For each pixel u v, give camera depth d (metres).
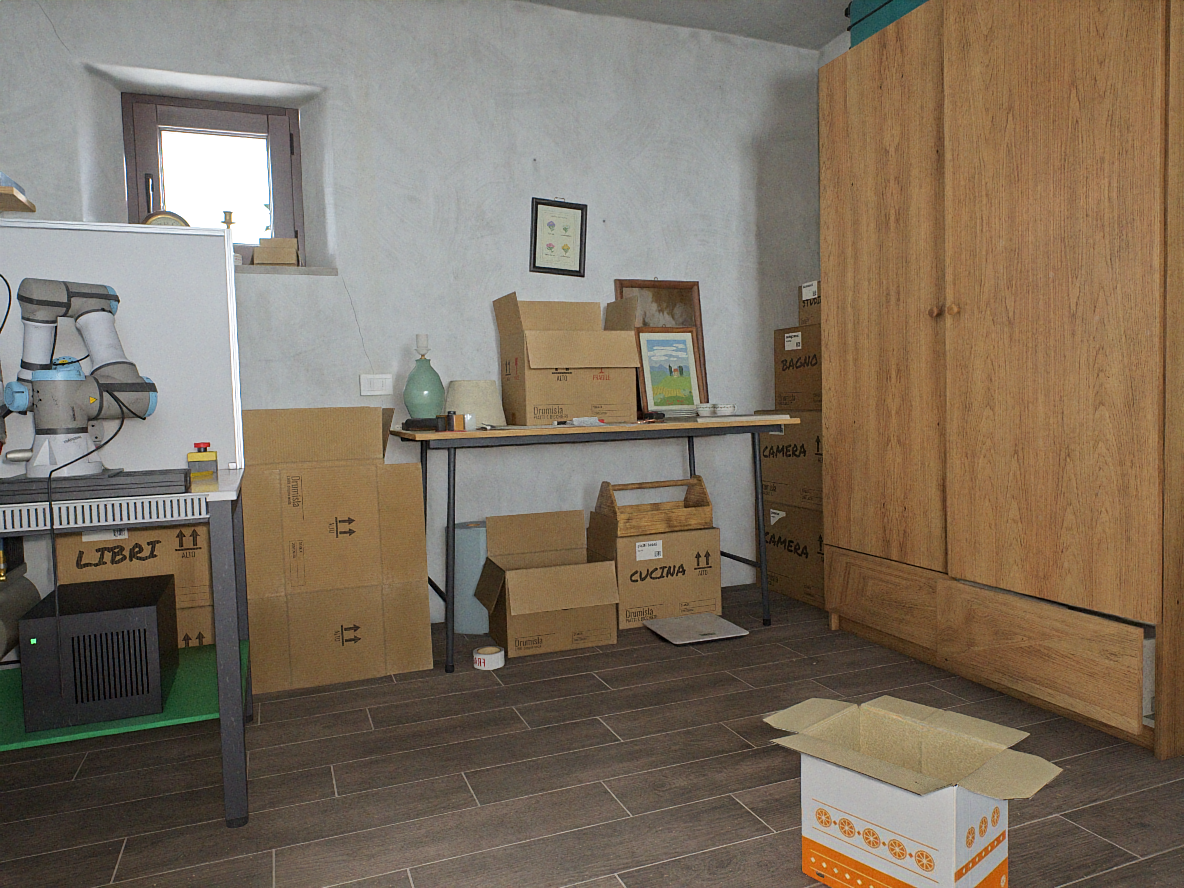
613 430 2.705
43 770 1.991
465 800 1.781
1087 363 1.973
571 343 2.995
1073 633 1.981
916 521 2.531
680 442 3.595
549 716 2.241
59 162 2.709
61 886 1.500
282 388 2.990
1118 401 1.908
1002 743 1.394
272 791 1.848
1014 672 2.146
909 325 2.520
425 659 2.660
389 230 3.106
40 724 1.636
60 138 2.708
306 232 3.218
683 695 2.370
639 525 3.102
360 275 3.076
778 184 3.722
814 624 3.059
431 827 1.672
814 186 3.790
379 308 3.105
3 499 1.521
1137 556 1.884
